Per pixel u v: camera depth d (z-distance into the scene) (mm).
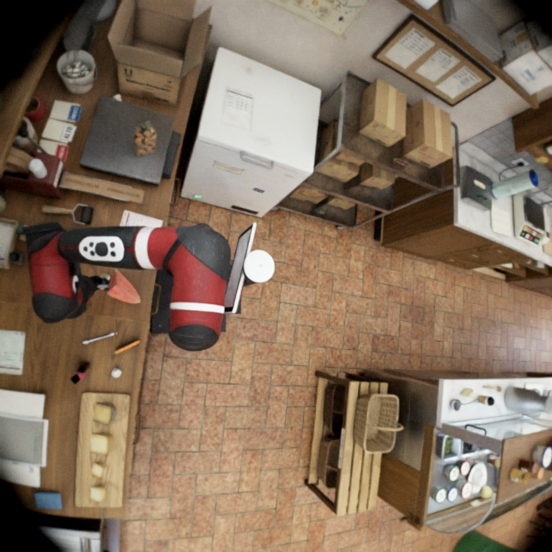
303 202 2388
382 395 1933
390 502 2018
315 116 1650
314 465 2280
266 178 1726
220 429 2097
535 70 1144
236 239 2282
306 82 1742
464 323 3308
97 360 1076
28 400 914
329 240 2640
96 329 1085
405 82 1644
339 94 1809
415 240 2492
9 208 985
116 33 951
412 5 972
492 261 2800
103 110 1089
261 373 2265
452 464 1933
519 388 2077
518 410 2029
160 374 1971
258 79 1520
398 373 2443
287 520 2230
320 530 2339
